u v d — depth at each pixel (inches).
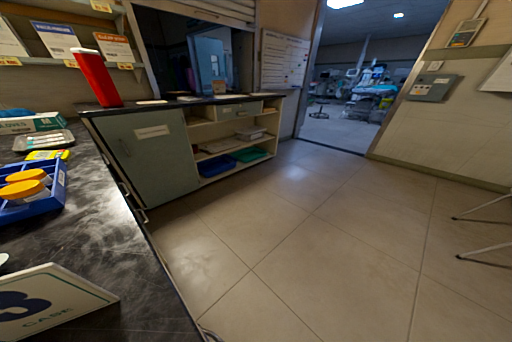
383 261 35.73
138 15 142.51
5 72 29.06
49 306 5.23
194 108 51.84
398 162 74.38
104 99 30.25
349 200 53.61
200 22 116.23
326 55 315.04
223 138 68.95
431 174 68.33
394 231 42.82
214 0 43.44
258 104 54.97
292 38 67.78
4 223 9.95
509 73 40.99
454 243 39.83
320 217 46.92
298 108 96.16
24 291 4.49
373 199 54.17
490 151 55.12
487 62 48.16
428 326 26.37
